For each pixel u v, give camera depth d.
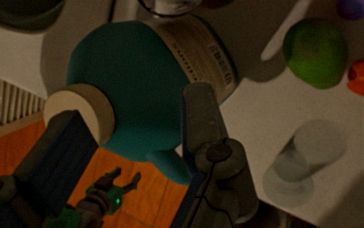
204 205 0.091
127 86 0.258
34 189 0.124
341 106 0.426
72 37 0.530
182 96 0.135
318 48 0.343
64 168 0.140
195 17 0.432
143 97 0.263
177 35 0.345
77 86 0.237
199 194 0.092
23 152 1.979
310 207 0.478
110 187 0.811
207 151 0.103
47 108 0.241
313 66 0.354
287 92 0.444
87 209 0.753
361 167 0.438
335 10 0.398
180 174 0.302
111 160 1.764
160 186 1.700
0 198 0.116
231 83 0.424
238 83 0.464
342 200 0.459
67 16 0.523
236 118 0.479
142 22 0.316
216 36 0.442
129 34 0.280
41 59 0.564
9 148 2.011
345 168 0.446
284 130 0.460
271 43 0.434
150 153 0.291
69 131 0.144
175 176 0.301
